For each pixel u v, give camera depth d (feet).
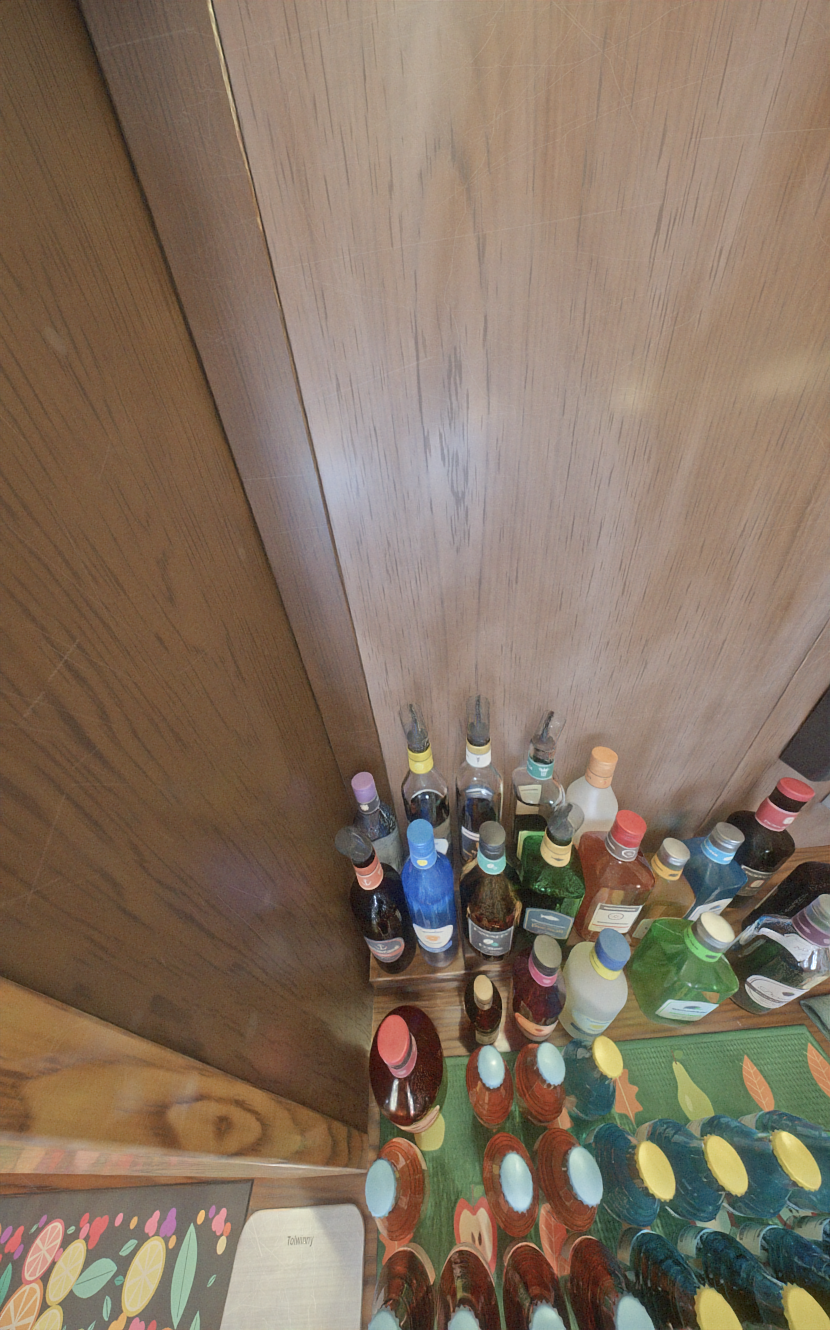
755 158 0.662
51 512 0.422
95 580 0.471
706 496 0.993
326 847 1.294
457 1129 1.368
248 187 0.653
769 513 1.026
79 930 0.399
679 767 1.662
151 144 0.622
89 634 0.453
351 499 0.960
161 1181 1.345
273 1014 0.793
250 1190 1.301
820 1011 1.489
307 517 0.975
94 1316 1.128
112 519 0.510
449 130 0.630
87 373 0.496
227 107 0.604
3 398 0.384
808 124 0.642
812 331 0.804
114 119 0.611
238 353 0.780
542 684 1.348
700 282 0.752
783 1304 0.746
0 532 0.366
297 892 0.996
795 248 0.729
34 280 0.434
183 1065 0.513
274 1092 0.761
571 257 0.723
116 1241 1.240
